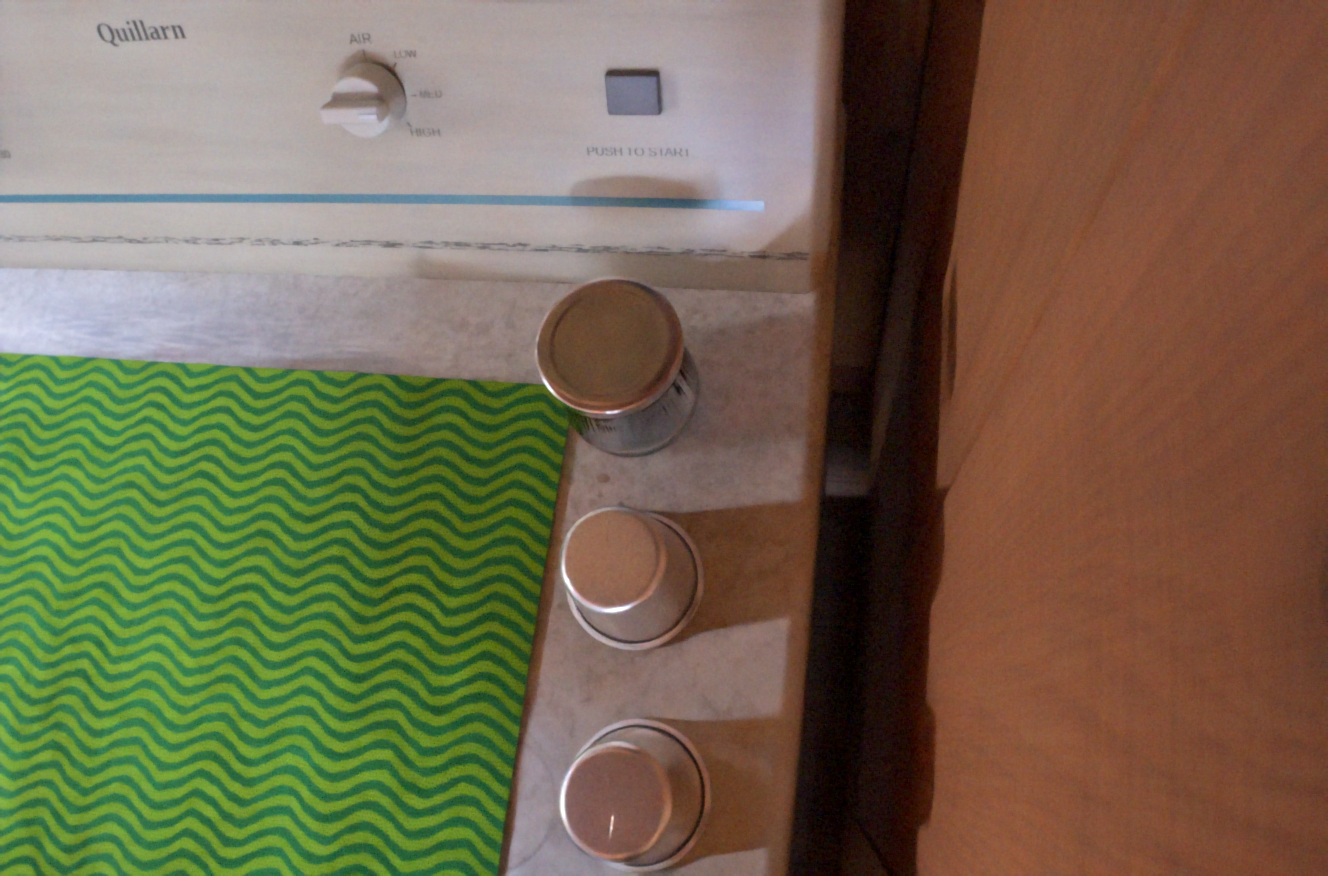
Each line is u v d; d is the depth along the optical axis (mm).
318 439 503
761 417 470
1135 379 167
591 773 370
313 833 435
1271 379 113
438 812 430
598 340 410
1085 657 185
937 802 372
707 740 425
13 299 574
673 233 467
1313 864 93
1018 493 266
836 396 1433
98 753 464
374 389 508
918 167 746
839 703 1289
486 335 510
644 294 413
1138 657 154
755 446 466
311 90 449
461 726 442
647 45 406
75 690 479
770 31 392
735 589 445
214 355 534
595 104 429
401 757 441
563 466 478
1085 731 180
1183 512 139
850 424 1415
